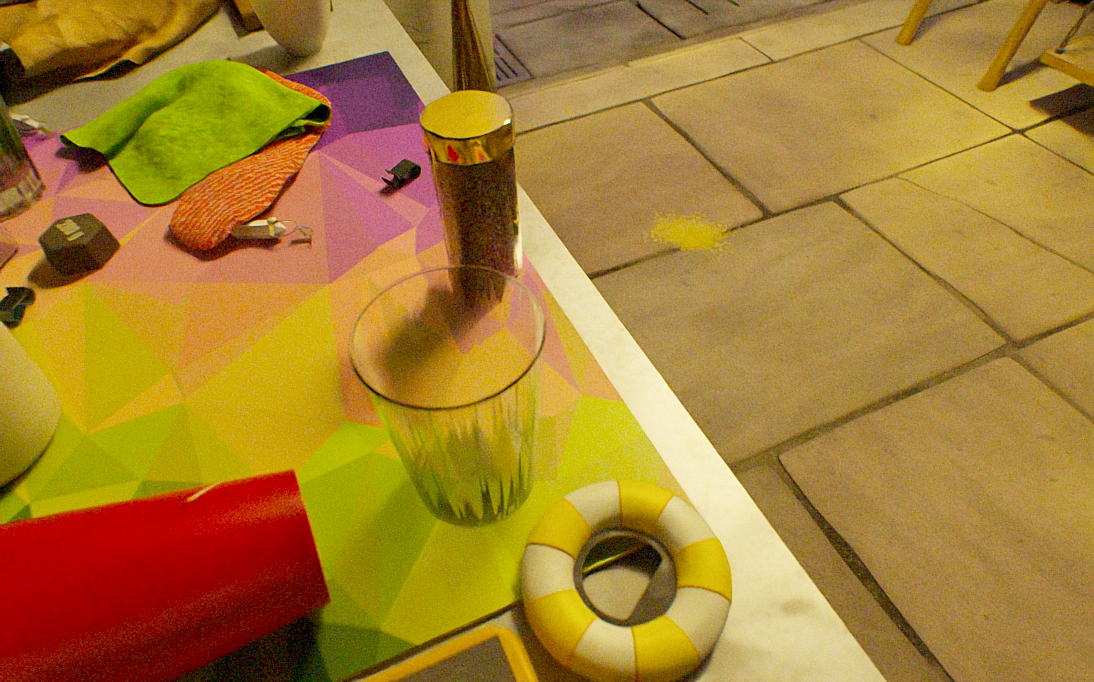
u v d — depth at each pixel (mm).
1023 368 1476
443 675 263
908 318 1581
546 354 419
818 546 1240
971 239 1740
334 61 682
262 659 311
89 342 445
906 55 2341
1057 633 1127
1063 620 1140
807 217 1825
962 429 1383
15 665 244
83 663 253
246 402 407
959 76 2237
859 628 1146
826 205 1853
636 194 1924
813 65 2330
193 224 500
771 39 2460
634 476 362
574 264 475
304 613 300
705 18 2591
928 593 1177
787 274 1692
